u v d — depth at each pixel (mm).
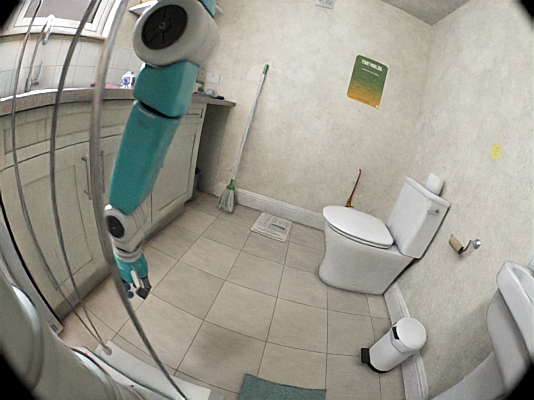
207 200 1897
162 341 628
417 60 1252
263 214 1926
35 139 281
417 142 1396
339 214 1181
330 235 1124
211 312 866
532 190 275
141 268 334
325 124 1641
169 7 137
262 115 1712
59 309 428
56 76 500
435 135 1132
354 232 1023
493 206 517
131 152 220
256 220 1793
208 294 965
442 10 727
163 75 183
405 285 1047
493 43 365
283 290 1131
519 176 361
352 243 1040
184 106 223
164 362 540
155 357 149
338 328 920
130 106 661
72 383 57
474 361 258
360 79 1450
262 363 671
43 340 55
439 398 201
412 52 1236
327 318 981
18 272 220
